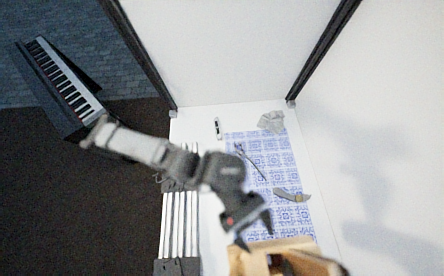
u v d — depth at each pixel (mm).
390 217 410
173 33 527
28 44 1313
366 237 487
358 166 496
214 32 533
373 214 457
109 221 1395
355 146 501
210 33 535
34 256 1312
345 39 508
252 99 917
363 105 462
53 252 1317
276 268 346
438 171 310
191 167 285
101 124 341
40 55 1252
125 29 468
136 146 309
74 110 1012
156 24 496
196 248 613
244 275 332
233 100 913
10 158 1704
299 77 748
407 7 339
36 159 1684
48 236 1369
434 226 323
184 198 696
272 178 741
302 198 678
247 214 276
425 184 332
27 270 1274
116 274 1234
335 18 502
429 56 310
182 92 815
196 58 626
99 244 1325
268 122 852
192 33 531
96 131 335
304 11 490
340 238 603
